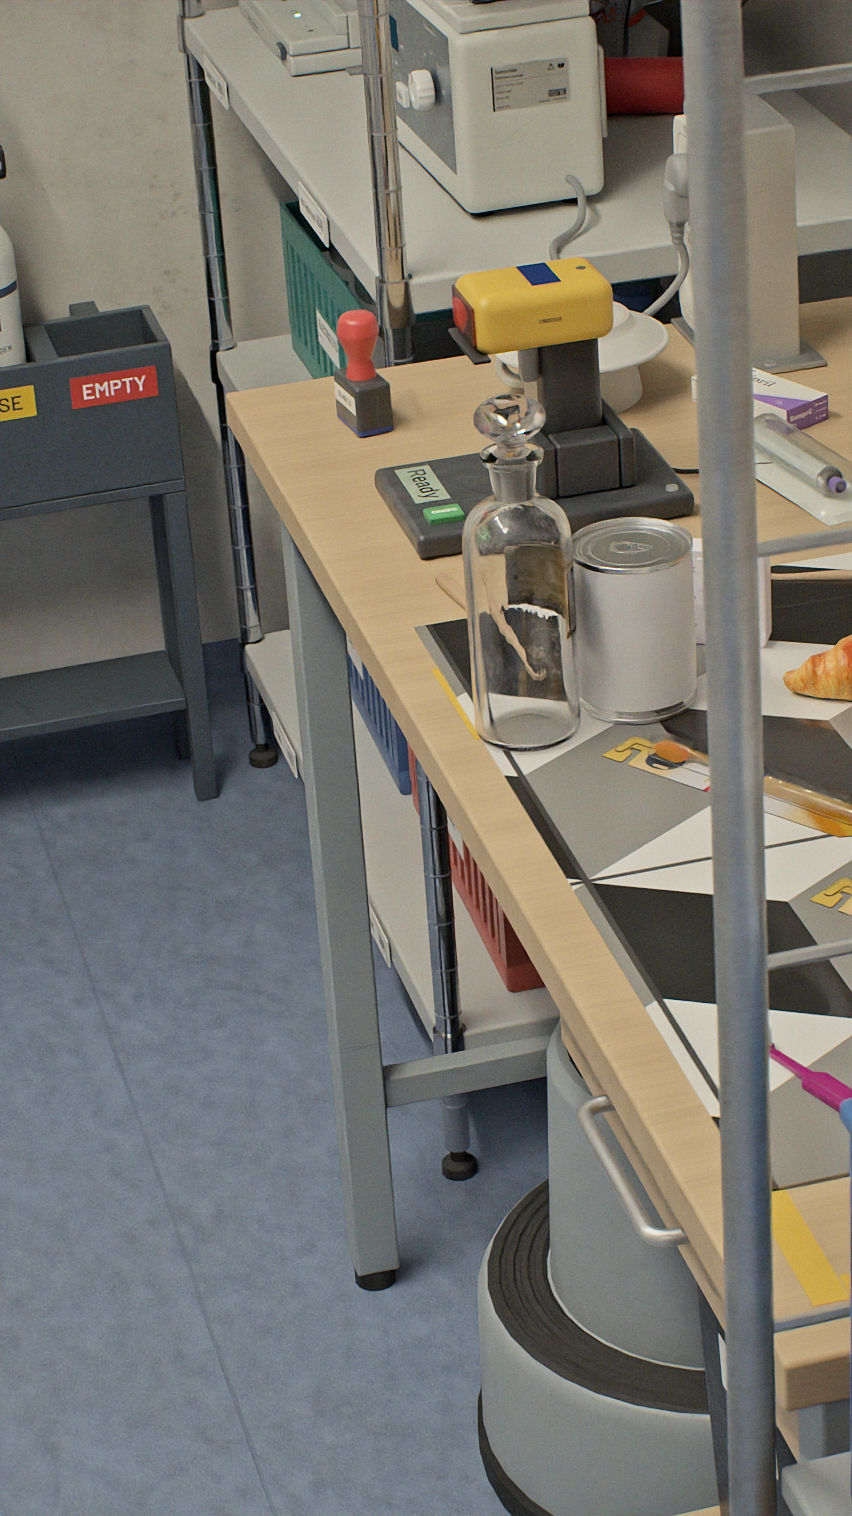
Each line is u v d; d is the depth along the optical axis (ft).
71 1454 9.918
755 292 9.142
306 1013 11.935
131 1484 9.782
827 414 8.899
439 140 10.111
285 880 12.751
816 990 6.494
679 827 7.076
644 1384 9.073
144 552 13.547
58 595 13.539
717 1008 4.868
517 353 8.973
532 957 6.834
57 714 13.073
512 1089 11.431
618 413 9.035
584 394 8.410
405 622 8.025
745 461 4.458
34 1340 10.408
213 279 12.618
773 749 7.341
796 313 9.199
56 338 12.795
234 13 12.177
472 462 8.650
